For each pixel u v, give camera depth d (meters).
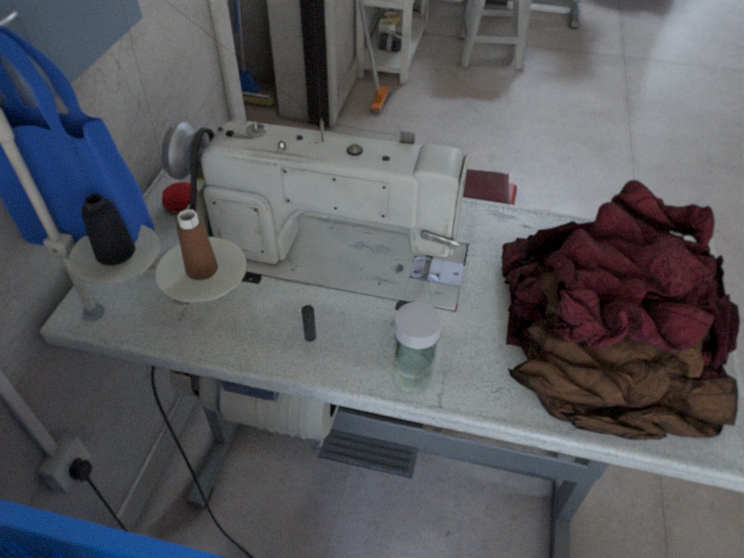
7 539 0.608
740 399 1.007
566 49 3.393
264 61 3.056
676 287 0.913
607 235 1.013
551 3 3.652
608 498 1.673
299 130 1.067
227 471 1.712
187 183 1.308
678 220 1.058
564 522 1.583
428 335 0.887
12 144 0.844
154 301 1.133
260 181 1.059
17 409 1.080
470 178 1.832
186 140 1.089
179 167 1.095
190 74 1.498
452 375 1.031
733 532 1.617
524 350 1.036
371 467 1.579
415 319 0.907
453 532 1.606
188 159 1.080
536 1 3.663
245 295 1.146
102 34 1.052
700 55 3.362
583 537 1.602
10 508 0.578
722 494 1.686
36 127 0.863
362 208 1.046
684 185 2.596
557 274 0.985
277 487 1.682
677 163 2.700
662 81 3.172
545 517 1.636
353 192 1.025
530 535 1.604
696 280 0.942
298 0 2.478
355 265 1.198
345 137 1.054
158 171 1.431
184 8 1.418
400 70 3.077
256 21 2.913
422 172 0.979
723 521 1.636
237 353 1.056
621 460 0.952
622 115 2.953
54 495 1.258
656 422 0.940
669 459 0.934
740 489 0.934
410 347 0.904
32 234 1.015
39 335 1.125
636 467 0.957
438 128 2.861
